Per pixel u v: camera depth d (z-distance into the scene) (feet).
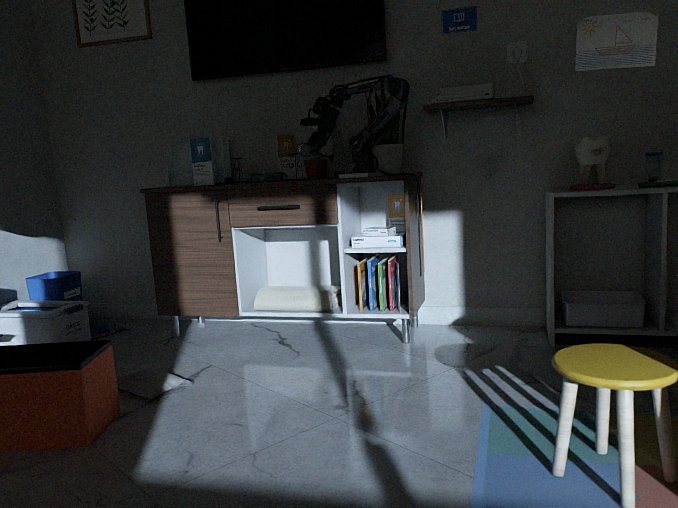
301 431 5.871
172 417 6.400
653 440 5.253
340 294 9.269
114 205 10.632
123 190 10.529
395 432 5.727
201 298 9.044
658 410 4.519
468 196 8.891
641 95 8.044
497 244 8.890
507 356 7.663
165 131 10.109
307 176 8.969
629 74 8.042
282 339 9.009
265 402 6.646
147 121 10.172
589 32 8.086
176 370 7.903
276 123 9.537
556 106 8.355
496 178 8.737
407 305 8.758
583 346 4.916
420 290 8.849
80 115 10.517
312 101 9.313
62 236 11.016
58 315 8.879
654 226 7.692
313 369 7.613
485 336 8.552
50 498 4.944
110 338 9.660
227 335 9.409
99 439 5.982
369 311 8.544
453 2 8.504
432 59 8.710
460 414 6.038
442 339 8.532
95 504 4.807
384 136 8.436
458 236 9.031
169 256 9.078
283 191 8.388
